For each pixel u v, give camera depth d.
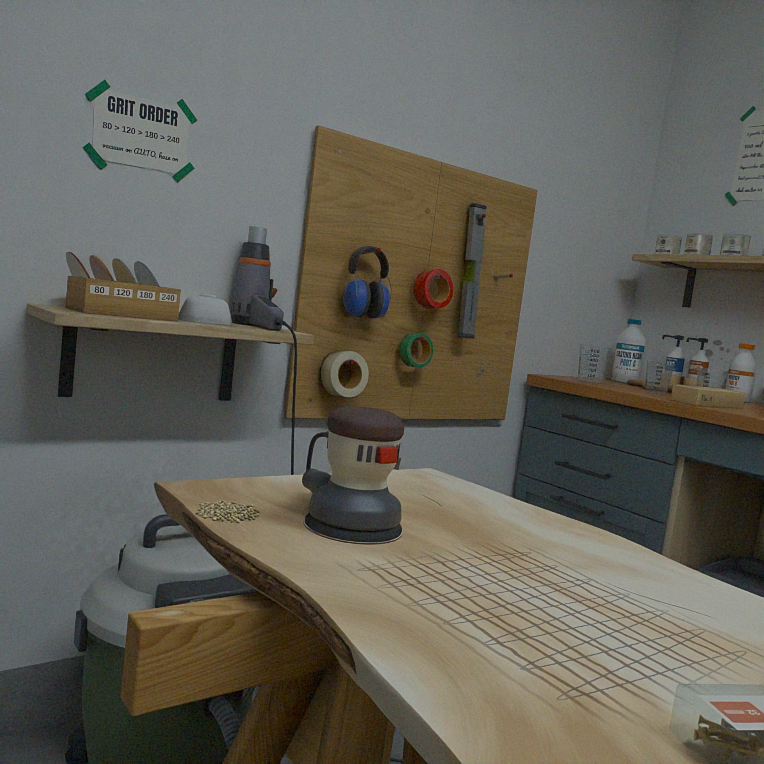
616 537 1.004
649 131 2.673
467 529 0.952
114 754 1.360
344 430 0.847
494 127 2.216
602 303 2.667
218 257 1.751
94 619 1.346
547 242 2.439
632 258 2.563
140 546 1.425
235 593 1.353
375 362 2.047
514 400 2.464
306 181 1.861
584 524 1.049
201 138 1.681
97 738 1.375
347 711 0.763
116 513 1.700
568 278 2.532
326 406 1.971
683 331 2.613
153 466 1.736
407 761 1.115
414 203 2.041
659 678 0.605
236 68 1.705
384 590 0.715
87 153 1.540
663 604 0.774
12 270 1.490
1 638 1.590
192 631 0.701
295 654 0.780
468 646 0.618
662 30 2.626
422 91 2.034
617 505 2.163
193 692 0.712
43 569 1.621
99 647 1.353
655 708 0.555
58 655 1.671
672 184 2.669
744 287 2.443
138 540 1.457
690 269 2.580
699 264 2.433
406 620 0.653
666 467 2.041
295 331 1.712
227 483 1.024
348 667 0.625
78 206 1.546
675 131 2.668
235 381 1.829
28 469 1.569
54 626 1.655
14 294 1.499
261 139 1.770
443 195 2.100
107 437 1.659
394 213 2.006
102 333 1.616
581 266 2.563
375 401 2.069
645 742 0.507
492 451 2.438
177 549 1.432
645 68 2.602
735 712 0.488
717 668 0.637
